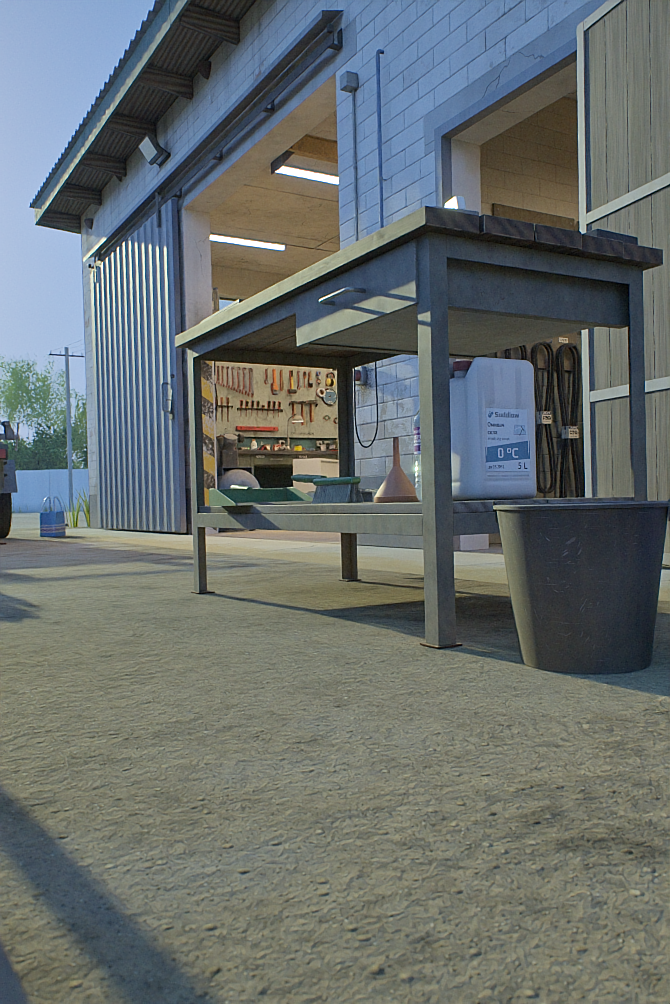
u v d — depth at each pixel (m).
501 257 1.607
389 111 4.595
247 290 11.110
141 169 8.243
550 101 3.883
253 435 11.096
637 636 1.281
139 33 6.619
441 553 1.529
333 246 10.185
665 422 2.921
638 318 1.797
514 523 1.317
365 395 4.864
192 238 7.350
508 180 4.828
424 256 1.533
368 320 1.688
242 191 8.318
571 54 3.473
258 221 9.212
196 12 6.033
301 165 7.716
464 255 1.562
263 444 11.206
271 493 2.477
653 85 2.944
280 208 8.822
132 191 8.497
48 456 48.970
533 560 1.295
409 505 1.605
